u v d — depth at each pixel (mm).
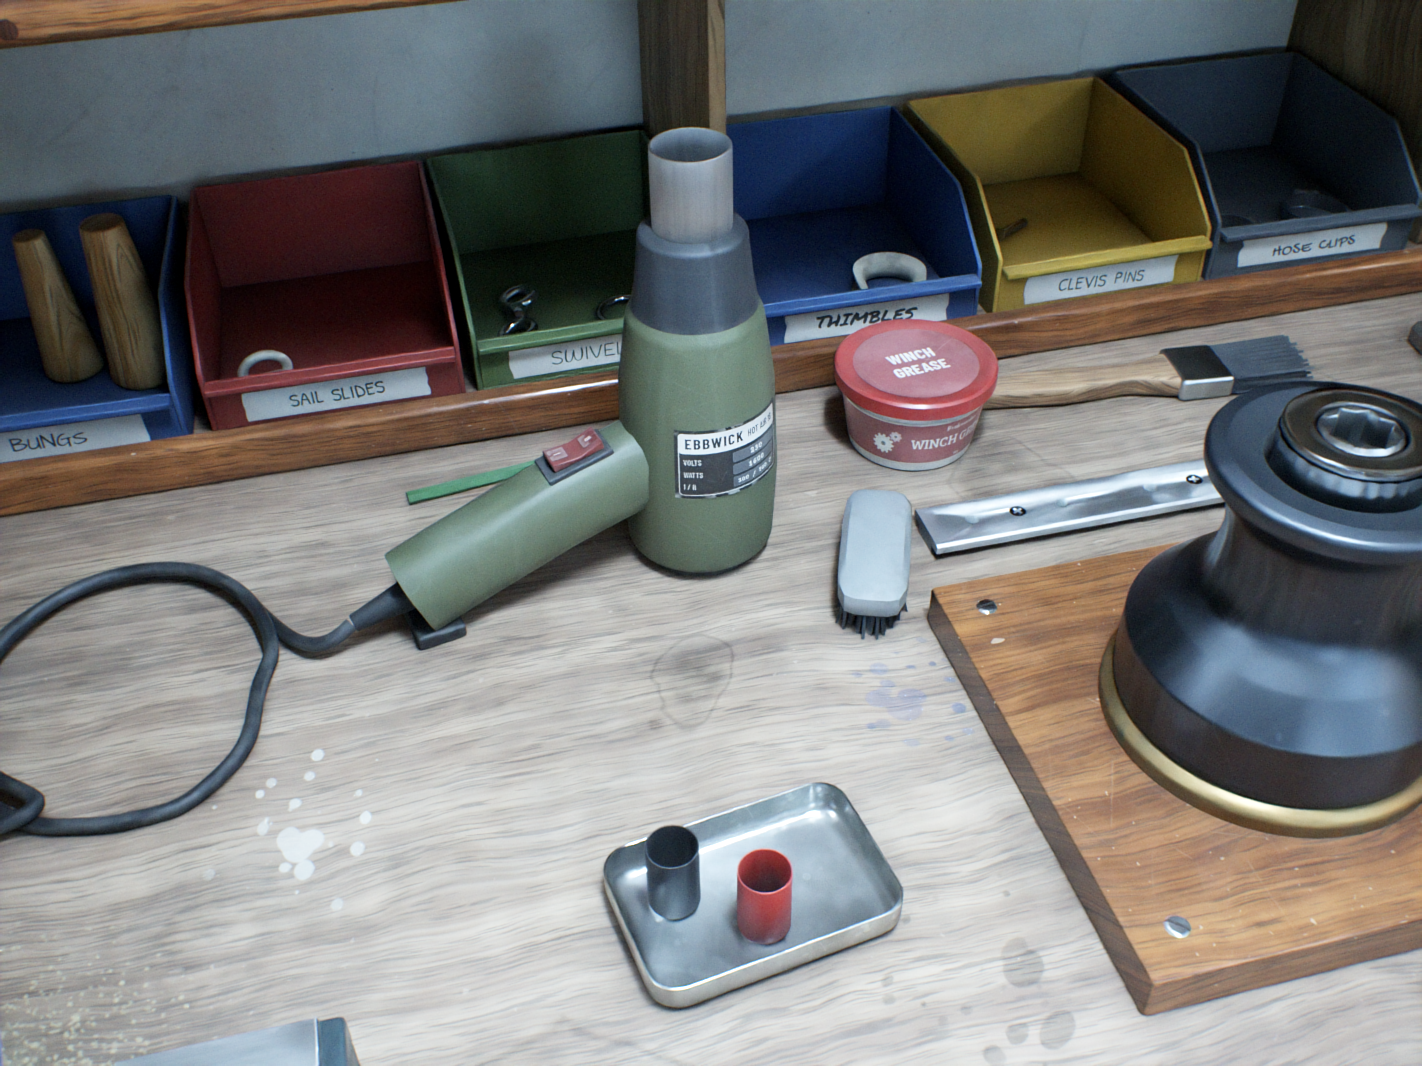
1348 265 875
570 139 927
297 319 896
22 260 798
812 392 829
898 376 752
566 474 652
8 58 839
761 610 686
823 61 966
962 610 651
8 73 844
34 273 802
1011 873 565
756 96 970
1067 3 983
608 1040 512
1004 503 729
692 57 781
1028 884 561
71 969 539
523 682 652
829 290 911
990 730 618
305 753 621
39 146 875
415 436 783
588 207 961
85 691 653
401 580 644
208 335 830
